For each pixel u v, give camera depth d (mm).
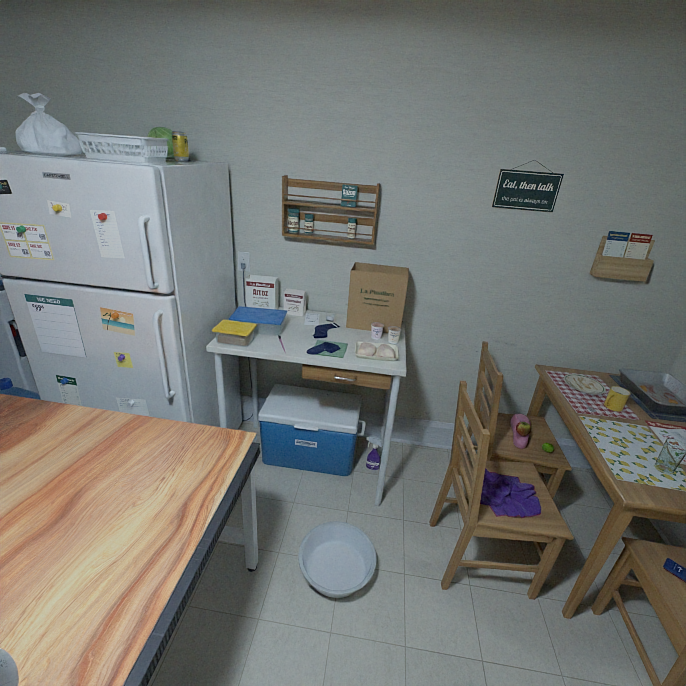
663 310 2109
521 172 1909
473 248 2100
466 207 2017
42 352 1804
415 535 2041
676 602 1356
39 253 1586
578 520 2200
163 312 1628
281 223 2177
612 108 1761
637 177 1862
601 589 1706
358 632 1610
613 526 1451
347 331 2115
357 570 1845
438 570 1876
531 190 1937
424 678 1484
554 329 2232
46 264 1603
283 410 2293
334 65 1829
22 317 1734
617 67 1697
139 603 934
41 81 2026
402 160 1963
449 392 2498
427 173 1973
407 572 1857
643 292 2082
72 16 1883
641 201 1903
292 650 1537
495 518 1622
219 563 1833
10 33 1949
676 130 1765
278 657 1512
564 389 2009
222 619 1619
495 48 1724
